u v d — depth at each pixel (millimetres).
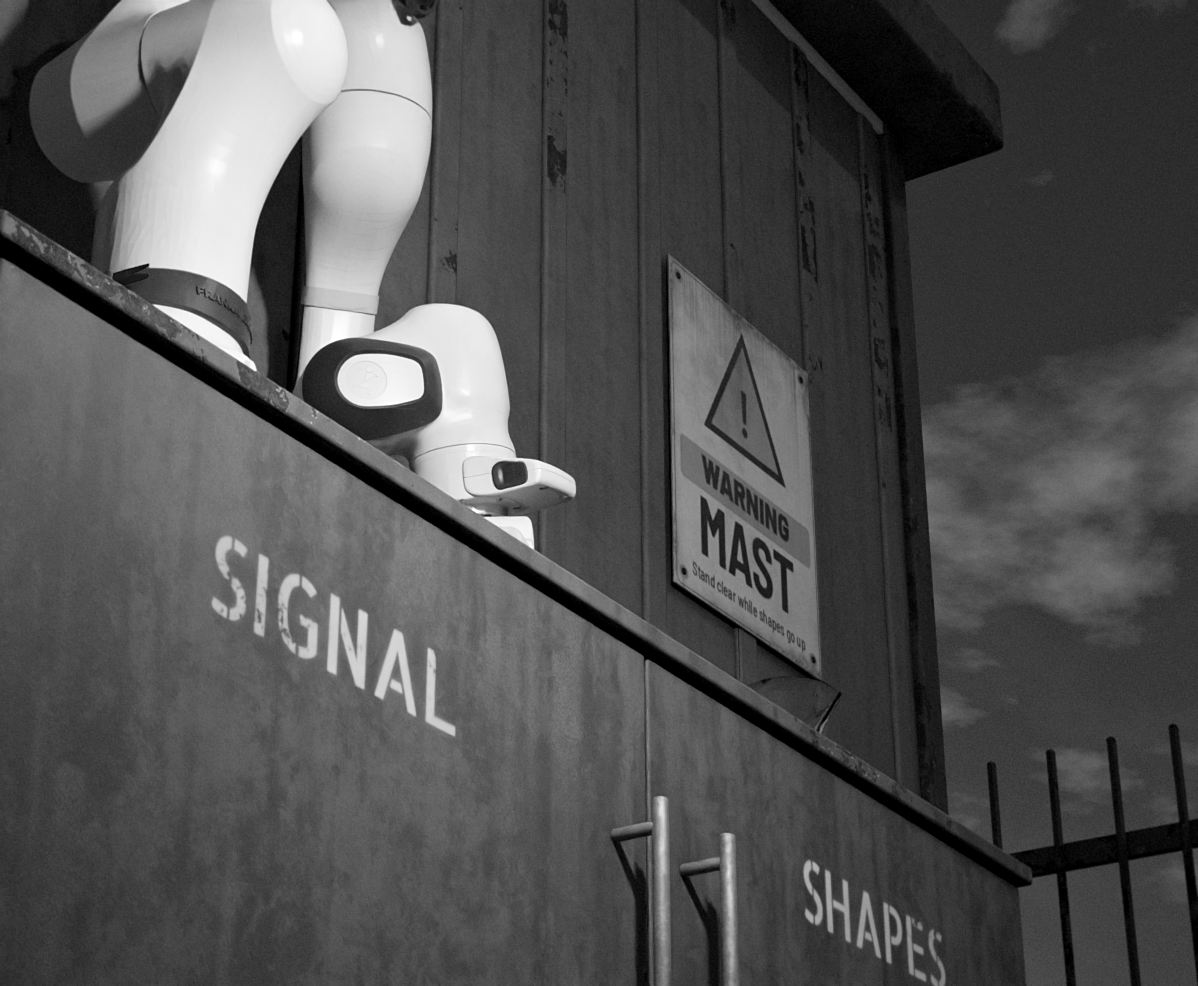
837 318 3339
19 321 1362
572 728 1745
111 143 1824
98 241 1744
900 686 3193
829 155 3460
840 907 2027
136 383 1434
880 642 3192
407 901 1530
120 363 1426
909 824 2183
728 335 3014
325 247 2137
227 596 1456
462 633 1657
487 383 2050
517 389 2576
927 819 2198
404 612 1606
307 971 1432
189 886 1364
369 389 2004
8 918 1244
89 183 2068
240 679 1447
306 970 1431
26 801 1275
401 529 1627
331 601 1540
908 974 2105
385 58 2109
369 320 2162
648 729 1837
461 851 1593
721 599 2824
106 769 1331
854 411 3309
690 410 2877
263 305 2234
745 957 1873
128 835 1333
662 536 2749
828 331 3302
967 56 3669
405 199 2114
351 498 1587
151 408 1440
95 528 1372
